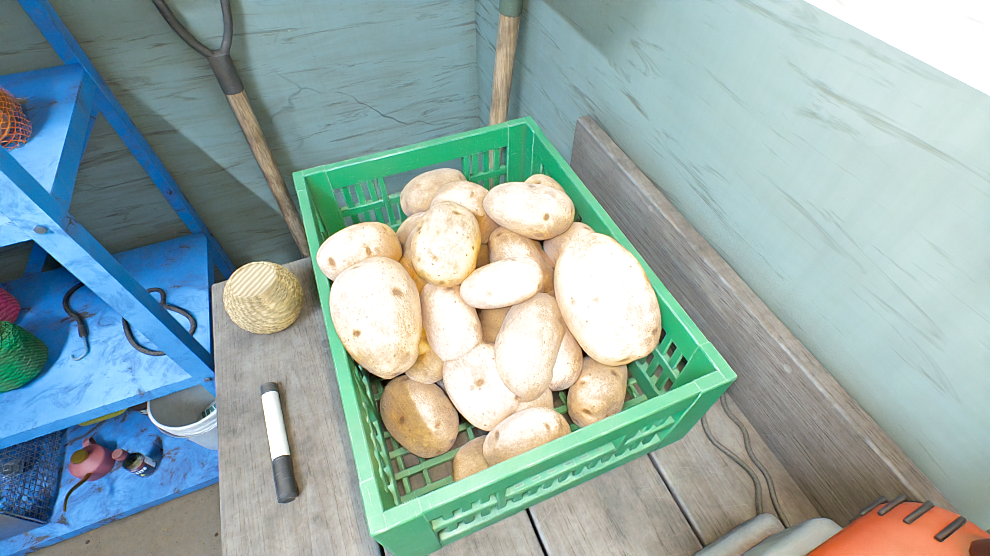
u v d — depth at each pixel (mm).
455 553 429
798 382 422
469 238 432
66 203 594
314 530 441
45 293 973
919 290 329
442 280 428
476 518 415
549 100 776
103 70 803
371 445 363
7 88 717
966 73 270
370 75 986
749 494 460
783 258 430
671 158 534
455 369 423
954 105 279
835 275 386
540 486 431
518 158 633
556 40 695
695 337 397
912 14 285
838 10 323
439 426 439
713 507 453
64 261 595
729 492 462
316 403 519
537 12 723
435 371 444
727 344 498
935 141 294
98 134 872
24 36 732
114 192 961
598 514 449
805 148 377
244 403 519
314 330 577
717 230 500
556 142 800
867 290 365
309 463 479
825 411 403
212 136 954
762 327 443
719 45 425
